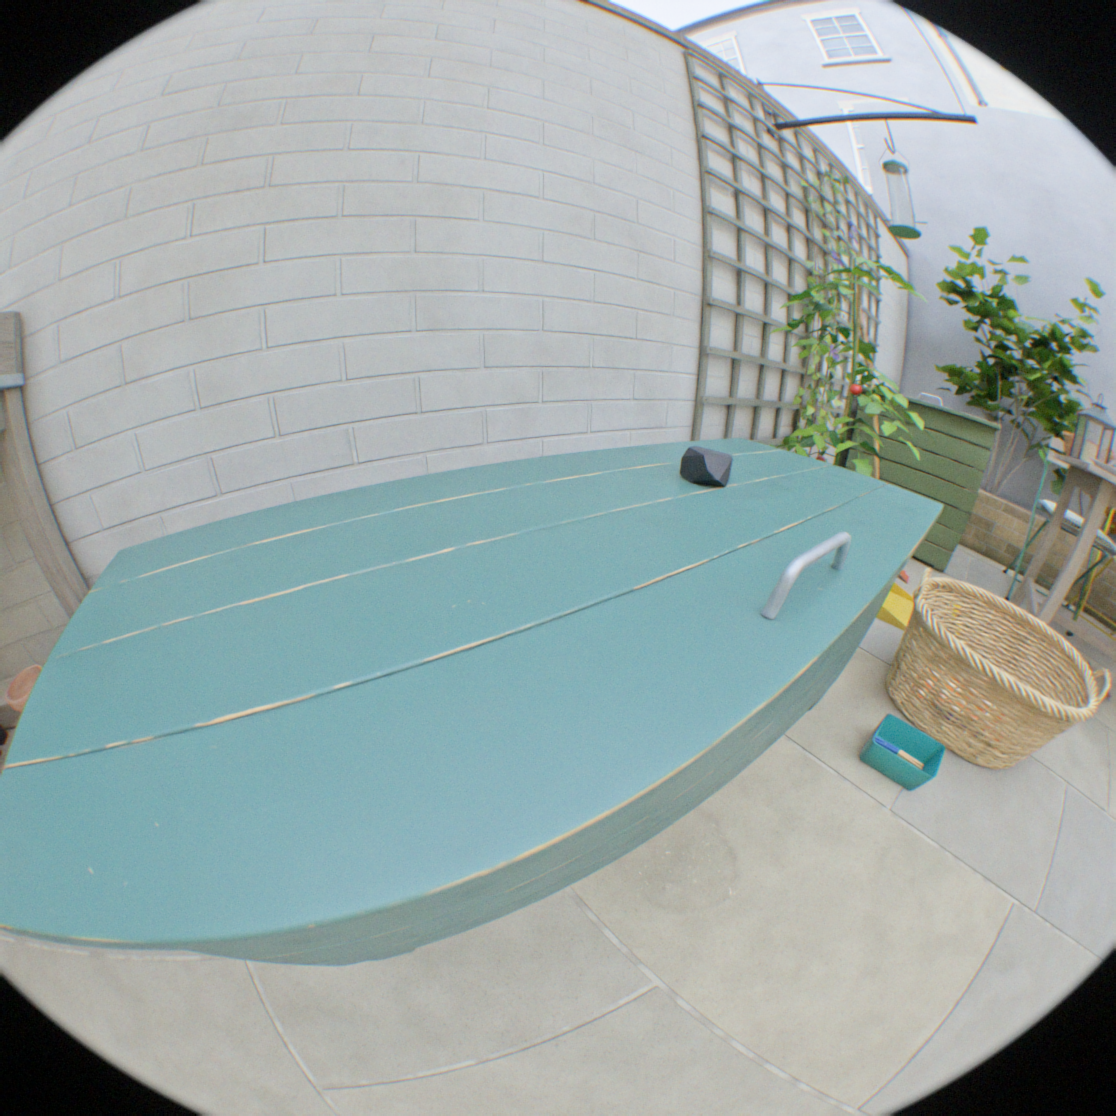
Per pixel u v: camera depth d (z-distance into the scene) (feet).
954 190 2.138
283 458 1.698
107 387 0.992
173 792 0.331
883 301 4.195
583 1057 0.498
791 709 1.535
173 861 0.237
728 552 1.012
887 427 2.098
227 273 1.072
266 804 0.361
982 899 0.610
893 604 3.433
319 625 0.713
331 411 1.720
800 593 0.816
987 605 2.090
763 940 0.982
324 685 0.572
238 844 0.296
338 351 1.584
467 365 1.965
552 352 2.171
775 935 0.990
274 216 1.015
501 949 1.079
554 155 1.396
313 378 1.588
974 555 4.556
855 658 2.779
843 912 0.989
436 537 1.075
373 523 1.170
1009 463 4.368
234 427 1.485
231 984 0.532
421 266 1.540
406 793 0.413
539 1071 0.421
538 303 1.957
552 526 1.143
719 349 2.723
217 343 1.237
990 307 2.876
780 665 0.613
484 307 1.827
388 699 0.557
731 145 1.705
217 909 0.203
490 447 2.293
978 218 2.197
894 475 4.340
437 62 0.656
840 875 1.204
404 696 0.565
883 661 2.701
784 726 1.791
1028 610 2.349
